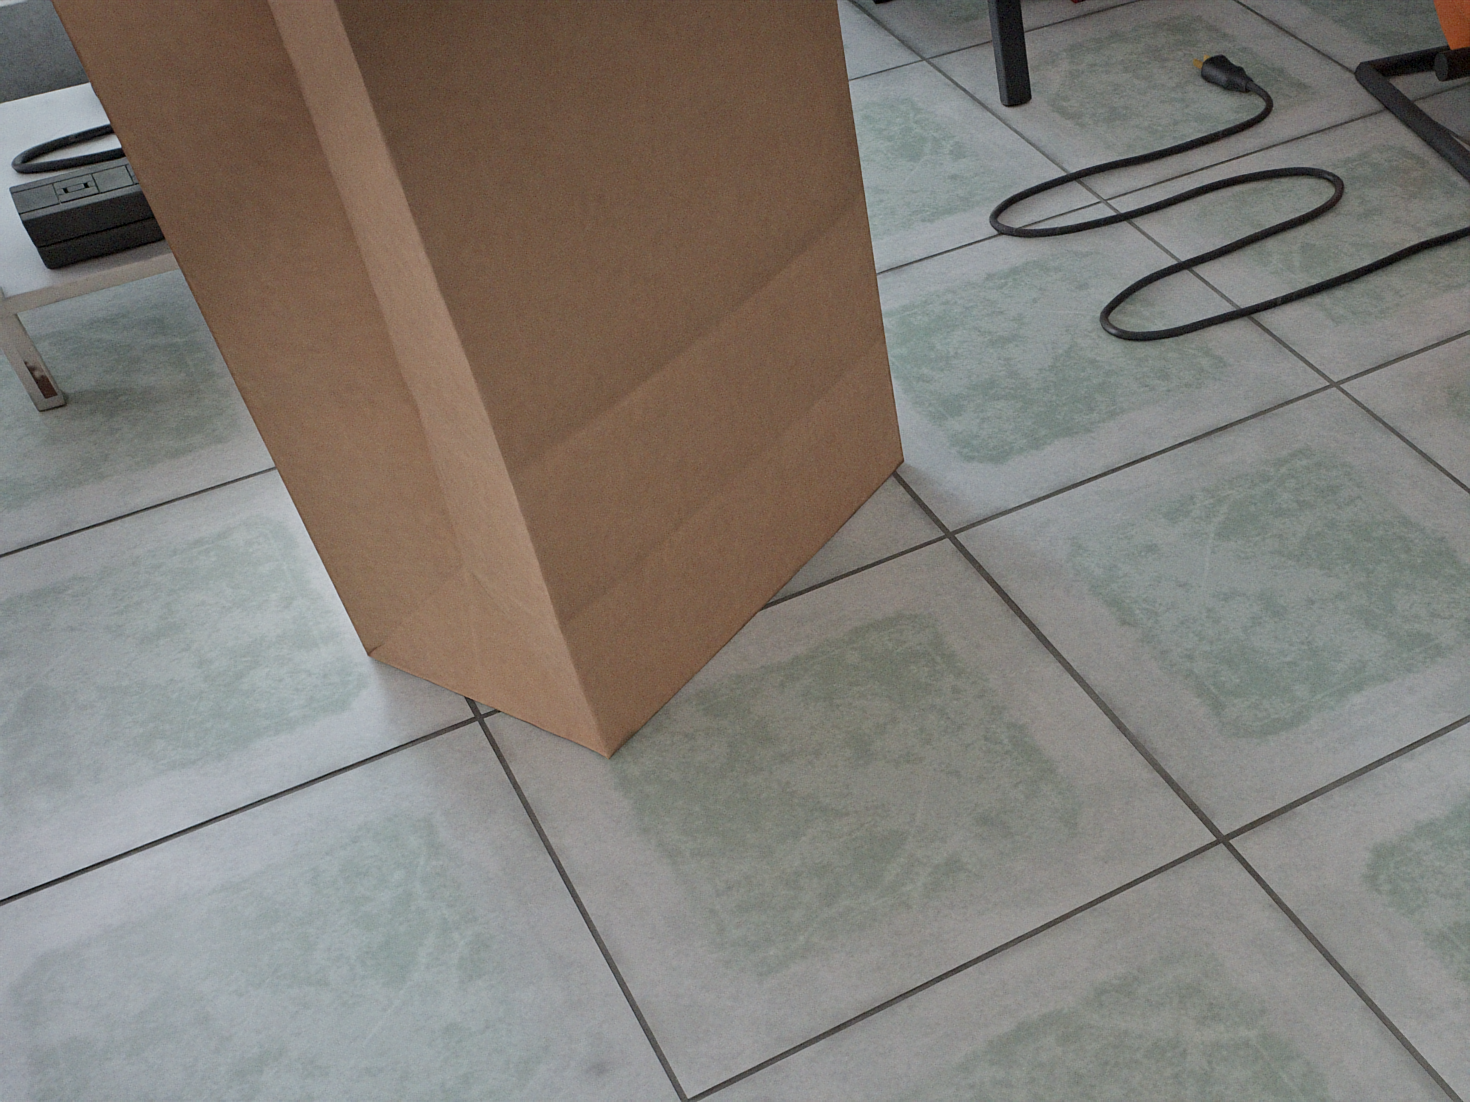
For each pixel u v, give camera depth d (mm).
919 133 1376
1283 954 814
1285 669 947
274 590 1000
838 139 896
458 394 752
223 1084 769
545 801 885
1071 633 969
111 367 1159
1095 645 962
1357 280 1220
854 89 1430
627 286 786
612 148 742
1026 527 1034
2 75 1373
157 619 984
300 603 992
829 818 875
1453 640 962
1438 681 940
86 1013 796
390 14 627
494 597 879
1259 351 1160
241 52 686
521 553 813
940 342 1171
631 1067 773
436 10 640
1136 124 1383
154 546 1029
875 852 859
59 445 1099
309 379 801
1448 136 1329
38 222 1066
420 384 781
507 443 761
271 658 961
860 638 968
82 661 960
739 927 827
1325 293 1209
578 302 763
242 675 951
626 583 869
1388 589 992
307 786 895
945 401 1124
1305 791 885
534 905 838
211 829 874
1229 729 916
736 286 857
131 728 924
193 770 902
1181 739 911
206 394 1136
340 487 853
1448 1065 770
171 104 700
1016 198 1293
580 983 806
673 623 915
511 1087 767
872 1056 776
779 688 941
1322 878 845
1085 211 1290
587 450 806
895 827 871
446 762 904
